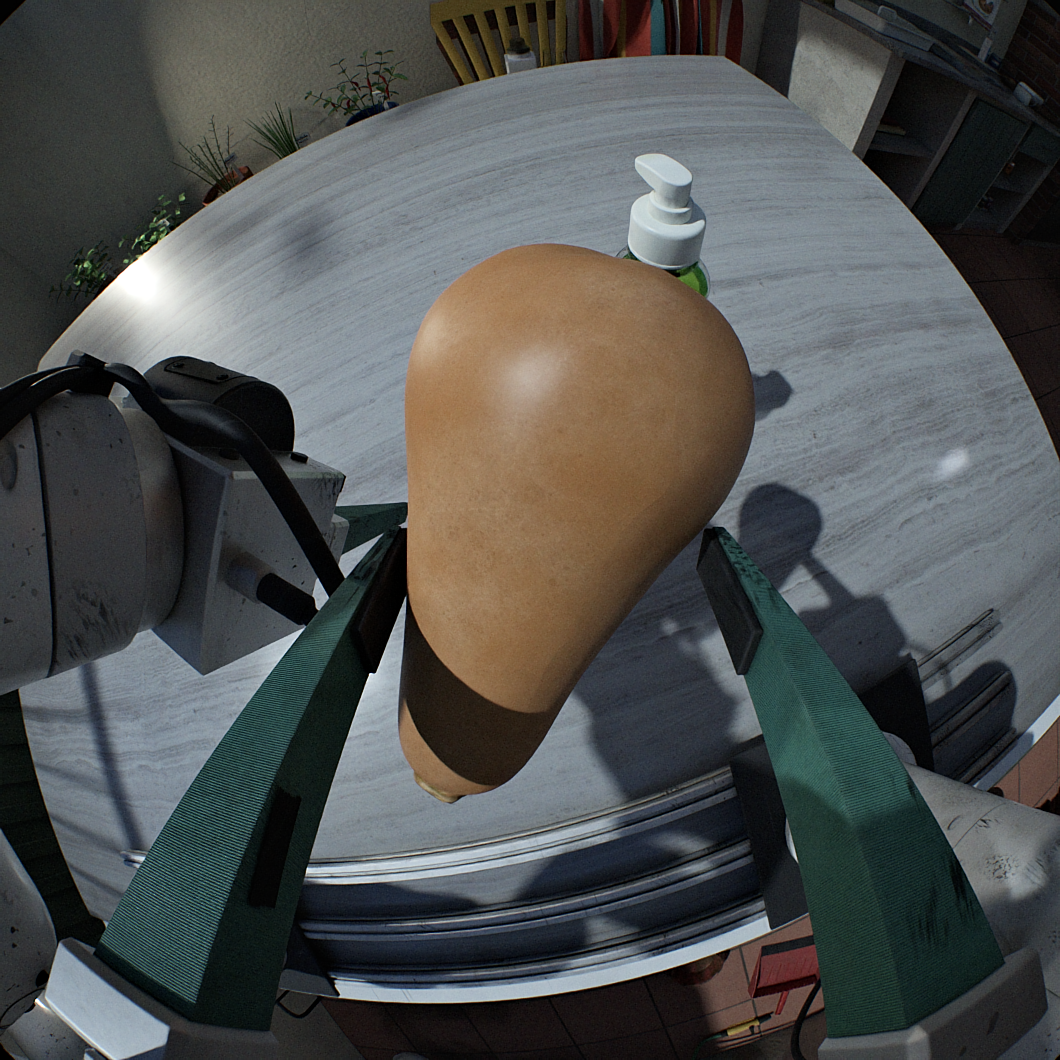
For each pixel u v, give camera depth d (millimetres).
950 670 269
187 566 100
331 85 785
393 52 748
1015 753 253
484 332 60
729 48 788
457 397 63
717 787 282
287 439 140
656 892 269
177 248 518
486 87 503
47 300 793
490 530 67
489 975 264
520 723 81
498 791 318
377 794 326
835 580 318
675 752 309
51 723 381
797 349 358
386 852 315
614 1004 872
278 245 465
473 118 481
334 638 66
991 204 1129
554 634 74
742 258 383
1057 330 1072
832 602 315
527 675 76
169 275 502
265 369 420
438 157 464
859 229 380
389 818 321
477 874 305
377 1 556
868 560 317
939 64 384
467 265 413
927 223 1229
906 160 945
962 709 265
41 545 53
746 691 312
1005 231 1176
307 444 393
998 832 98
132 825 339
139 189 757
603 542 66
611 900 275
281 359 419
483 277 65
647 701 320
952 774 261
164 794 343
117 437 77
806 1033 670
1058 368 1045
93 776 357
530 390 58
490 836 311
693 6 612
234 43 495
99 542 69
